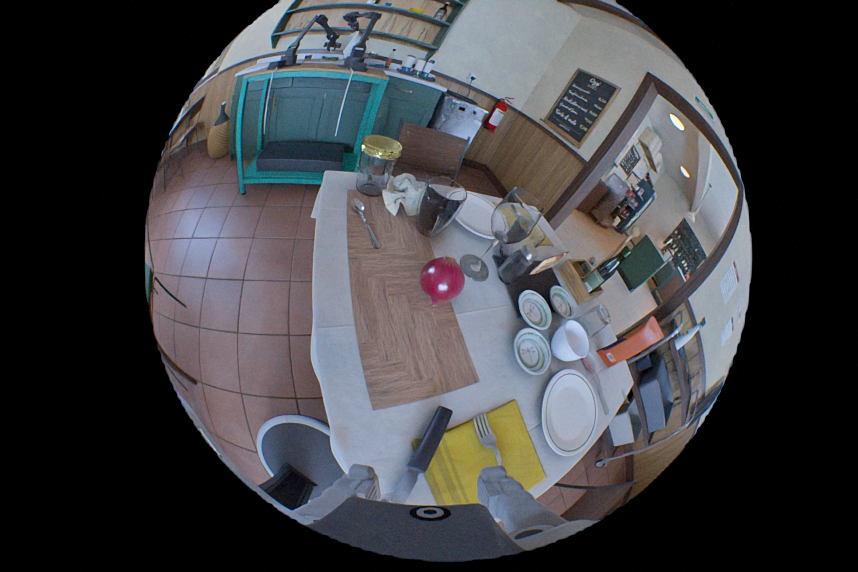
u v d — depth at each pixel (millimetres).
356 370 254
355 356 266
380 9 888
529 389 337
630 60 847
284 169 1195
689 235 3895
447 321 366
